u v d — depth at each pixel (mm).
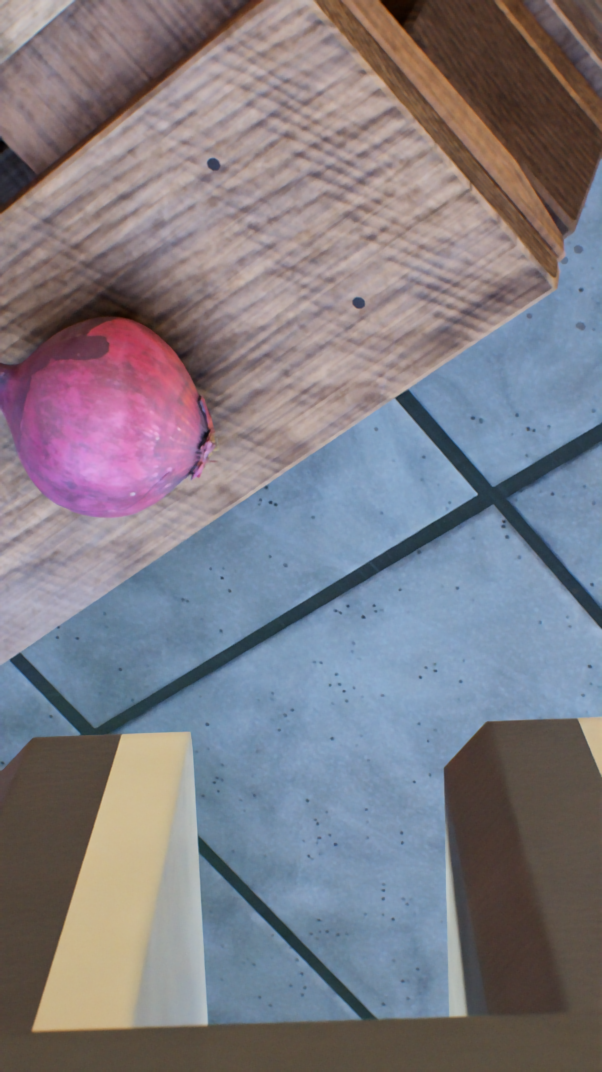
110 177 907
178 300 929
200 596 1381
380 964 1505
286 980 1534
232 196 898
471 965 92
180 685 1424
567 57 991
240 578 1367
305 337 924
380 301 907
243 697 1414
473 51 925
